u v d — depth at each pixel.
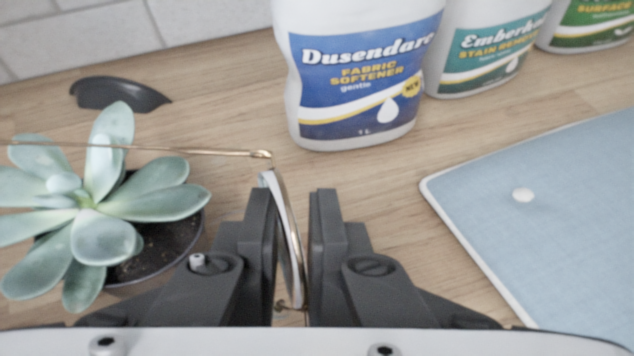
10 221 0.271
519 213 0.366
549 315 0.326
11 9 0.451
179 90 0.508
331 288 0.102
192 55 0.542
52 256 0.263
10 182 0.276
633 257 0.334
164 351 0.064
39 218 0.277
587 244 0.343
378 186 0.425
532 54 0.522
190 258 0.100
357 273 0.100
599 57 0.516
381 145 0.453
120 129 0.297
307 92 0.379
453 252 0.384
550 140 0.412
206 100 0.498
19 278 0.251
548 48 0.514
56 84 0.521
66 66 0.526
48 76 0.529
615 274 0.328
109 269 0.307
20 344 0.065
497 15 0.394
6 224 0.269
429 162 0.439
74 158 0.457
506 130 0.459
